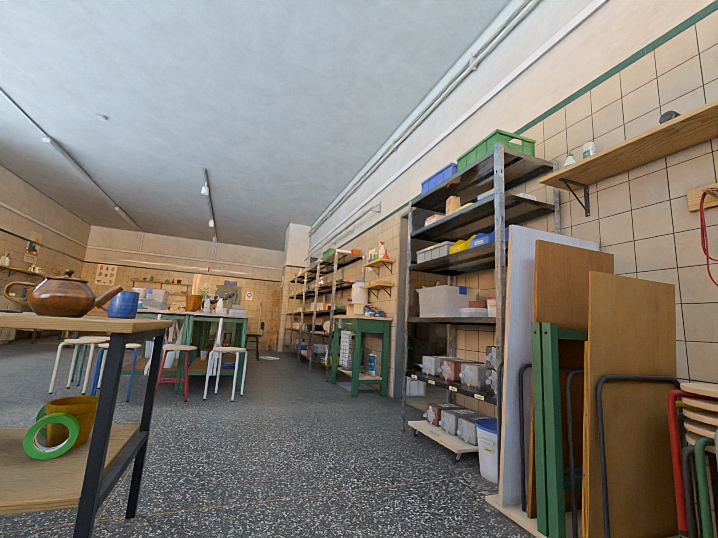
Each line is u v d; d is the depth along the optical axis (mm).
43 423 935
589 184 1798
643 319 1267
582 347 1463
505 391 1425
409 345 5539
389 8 2691
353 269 5265
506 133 1986
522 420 1403
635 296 1260
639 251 1541
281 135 4625
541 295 1399
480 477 1744
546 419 1238
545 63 2183
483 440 1732
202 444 1959
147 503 1316
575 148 1910
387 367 3693
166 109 4199
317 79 3522
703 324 1303
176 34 3068
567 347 1431
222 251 11425
